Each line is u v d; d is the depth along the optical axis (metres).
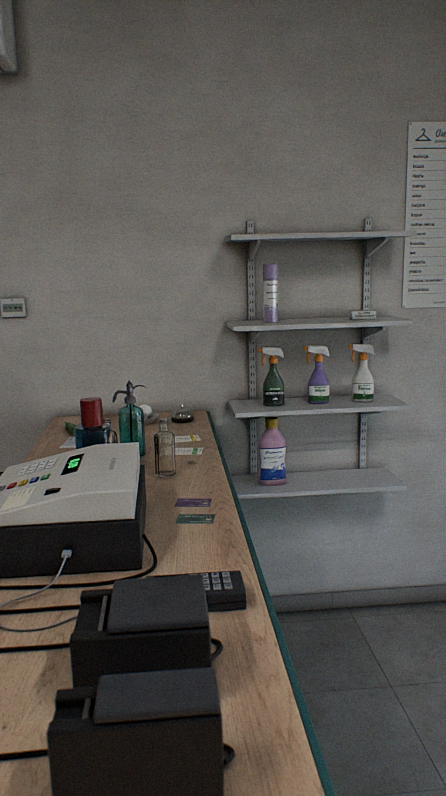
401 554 2.735
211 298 2.439
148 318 2.433
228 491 1.604
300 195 2.389
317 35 2.280
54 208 2.322
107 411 2.494
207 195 2.360
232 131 2.321
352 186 2.399
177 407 2.515
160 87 2.269
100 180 2.316
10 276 2.357
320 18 2.269
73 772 0.645
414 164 2.399
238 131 2.323
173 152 2.318
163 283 2.411
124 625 0.796
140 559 1.193
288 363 2.518
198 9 2.228
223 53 2.265
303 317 2.485
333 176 2.385
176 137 2.308
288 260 2.435
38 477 1.319
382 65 2.320
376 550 2.721
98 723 0.639
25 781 0.711
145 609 0.830
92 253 2.366
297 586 2.723
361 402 2.411
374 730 2.028
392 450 2.633
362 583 2.747
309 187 2.386
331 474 2.556
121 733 0.640
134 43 2.233
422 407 2.606
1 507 1.188
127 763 0.648
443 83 2.351
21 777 0.717
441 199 2.435
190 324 2.452
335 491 2.387
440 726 2.038
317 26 2.273
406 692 2.203
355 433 2.603
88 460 1.364
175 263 2.400
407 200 2.424
